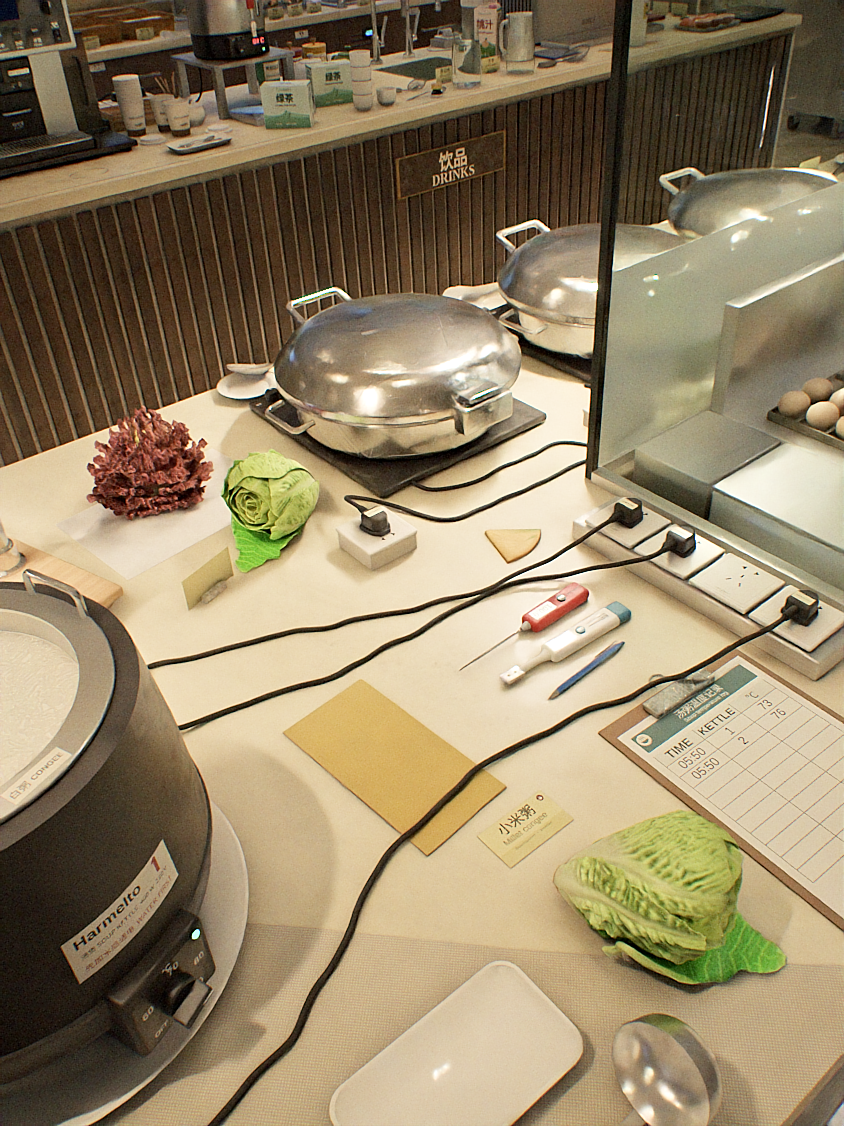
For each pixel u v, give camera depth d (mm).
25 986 683
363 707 1136
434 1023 817
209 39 3221
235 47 3213
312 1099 789
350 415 1461
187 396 3250
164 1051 810
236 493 1396
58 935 683
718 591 1219
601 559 1347
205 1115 783
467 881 947
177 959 770
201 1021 827
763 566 1295
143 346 3065
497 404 1478
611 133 1202
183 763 816
